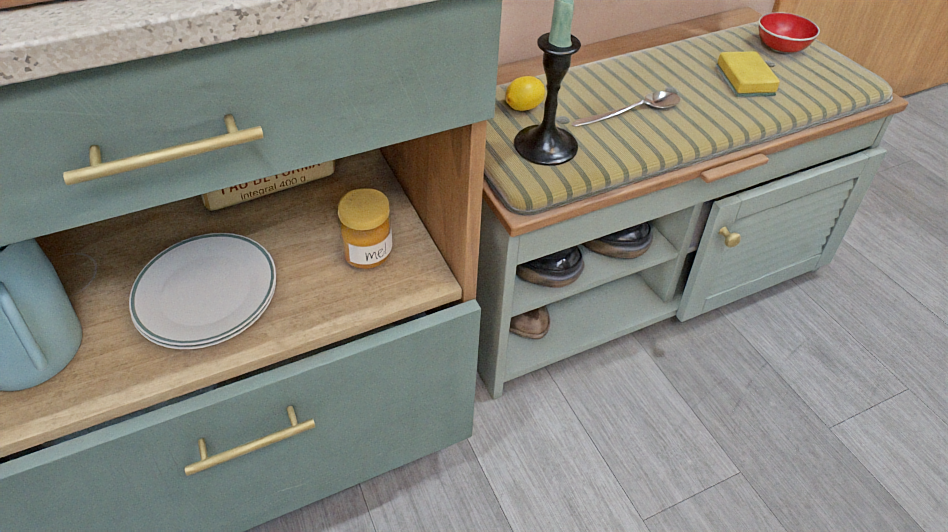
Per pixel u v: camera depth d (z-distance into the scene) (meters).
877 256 1.504
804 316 1.380
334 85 0.617
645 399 1.238
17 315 0.688
